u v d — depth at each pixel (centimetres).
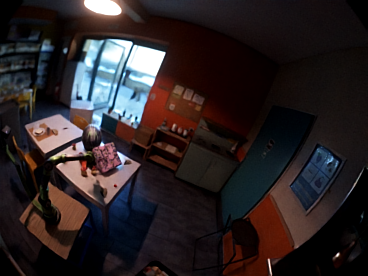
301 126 104.9
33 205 46.4
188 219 184.4
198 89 244.4
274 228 88.3
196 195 243.5
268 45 154.3
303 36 78.5
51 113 239.5
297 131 109.7
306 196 71.8
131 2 128.7
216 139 269.5
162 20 201.4
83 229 98.1
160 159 284.1
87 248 81.3
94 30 216.8
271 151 147.9
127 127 286.7
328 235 60.9
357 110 34.4
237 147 268.1
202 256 130.1
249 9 94.4
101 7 66.3
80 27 211.9
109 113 292.9
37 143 80.8
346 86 45.5
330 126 67.1
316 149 79.3
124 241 113.9
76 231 59.6
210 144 250.0
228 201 198.9
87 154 71.5
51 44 206.7
